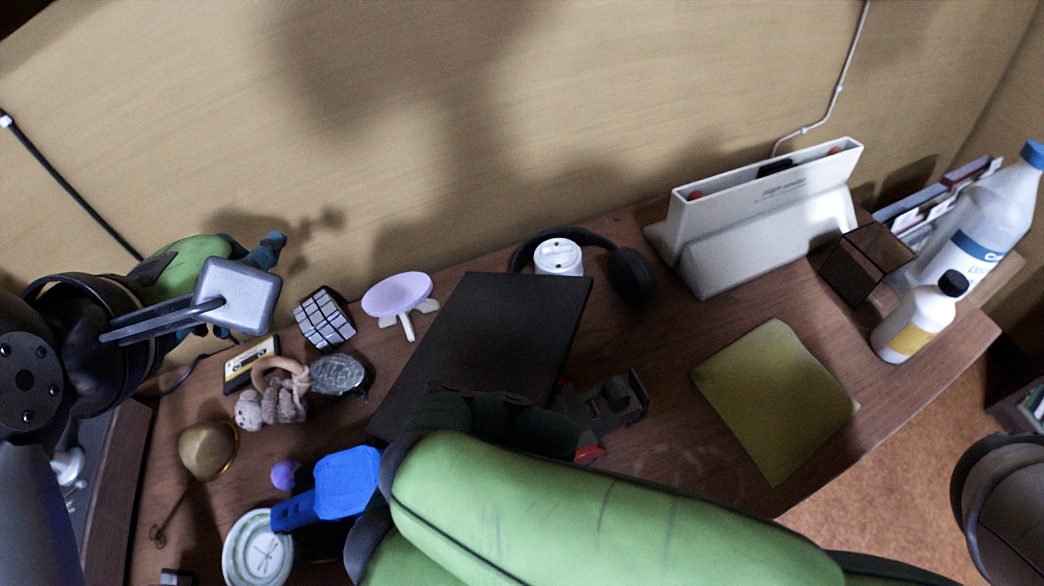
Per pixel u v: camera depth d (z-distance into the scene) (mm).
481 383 339
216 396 468
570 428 98
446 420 71
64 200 292
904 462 881
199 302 99
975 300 770
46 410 76
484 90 402
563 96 438
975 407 910
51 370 80
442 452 53
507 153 473
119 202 325
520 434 100
